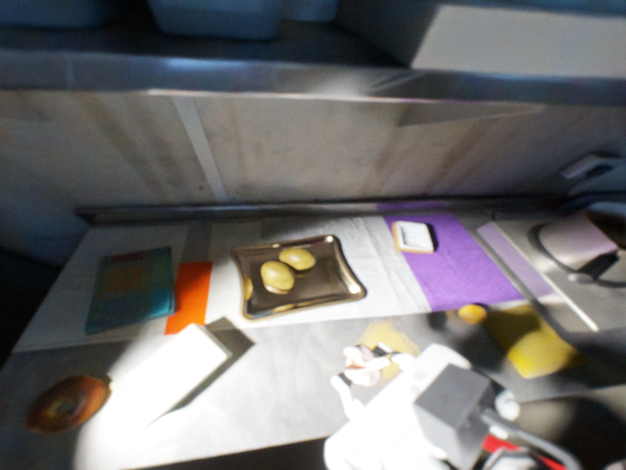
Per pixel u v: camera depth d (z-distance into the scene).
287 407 0.395
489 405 0.174
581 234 0.510
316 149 0.491
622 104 0.193
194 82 0.143
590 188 0.779
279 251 0.613
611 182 0.755
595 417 1.083
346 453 0.189
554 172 0.666
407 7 0.148
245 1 0.152
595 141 0.560
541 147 0.560
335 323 0.498
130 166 0.481
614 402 1.129
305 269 0.580
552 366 0.453
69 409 0.359
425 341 0.485
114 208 0.601
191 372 0.370
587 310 0.485
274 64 0.139
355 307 0.524
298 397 0.405
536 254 0.583
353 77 0.150
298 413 0.390
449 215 0.765
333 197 0.668
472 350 0.479
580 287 0.523
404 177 0.614
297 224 0.690
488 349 0.482
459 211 0.784
